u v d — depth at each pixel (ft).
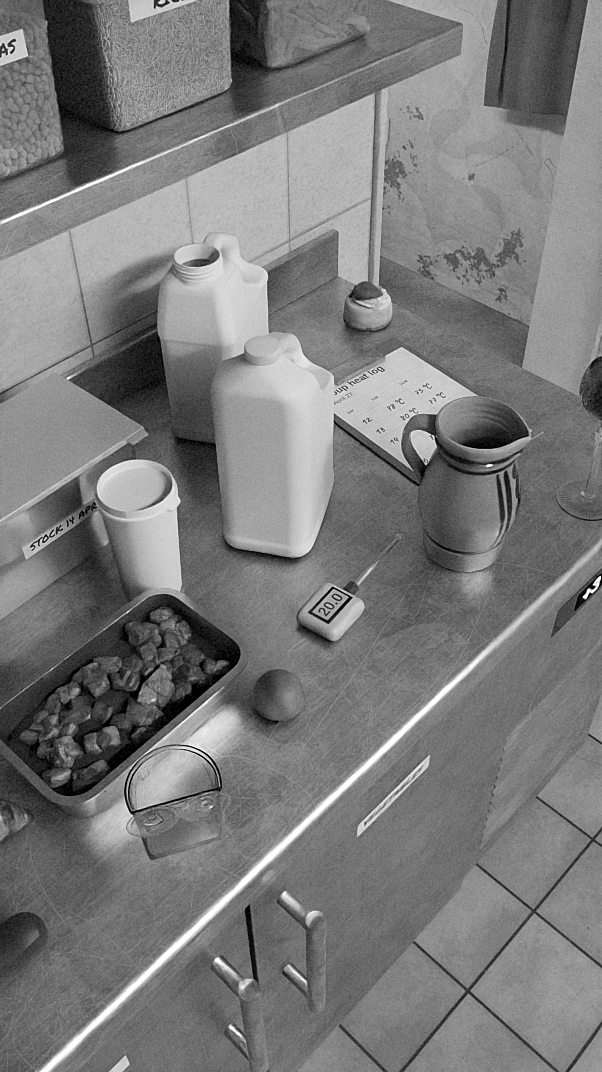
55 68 3.238
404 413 4.771
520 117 9.222
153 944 3.023
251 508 3.948
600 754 6.855
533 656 4.436
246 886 3.169
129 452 4.611
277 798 3.363
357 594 3.994
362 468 4.520
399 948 5.298
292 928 3.778
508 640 3.873
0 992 2.928
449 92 9.631
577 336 9.186
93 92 3.160
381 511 4.325
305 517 3.960
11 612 3.943
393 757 3.569
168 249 4.692
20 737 3.367
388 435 4.658
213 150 3.260
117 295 4.605
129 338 4.766
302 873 3.543
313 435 3.740
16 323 4.268
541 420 4.748
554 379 9.657
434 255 10.889
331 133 5.110
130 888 3.147
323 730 3.549
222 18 3.251
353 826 3.696
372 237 5.785
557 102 8.680
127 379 4.840
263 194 4.972
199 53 3.254
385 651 3.793
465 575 4.061
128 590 3.920
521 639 3.994
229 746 3.506
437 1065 5.492
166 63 3.180
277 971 3.915
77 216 2.998
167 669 3.528
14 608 3.939
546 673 4.756
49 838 3.268
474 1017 5.665
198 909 3.098
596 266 8.640
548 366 9.624
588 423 4.730
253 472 3.804
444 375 4.978
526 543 4.183
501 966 5.862
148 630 3.635
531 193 9.576
